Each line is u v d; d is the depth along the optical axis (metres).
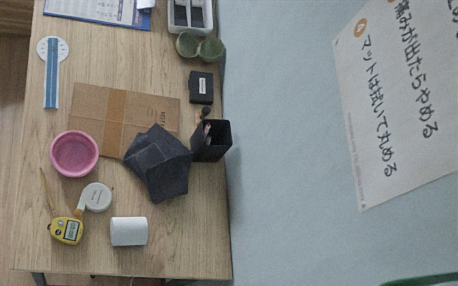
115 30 1.133
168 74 1.108
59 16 1.125
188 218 0.994
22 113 1.836
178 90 1.096
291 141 0.742
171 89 1.095
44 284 1.331
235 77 1.020
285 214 0.748
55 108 1.041
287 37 0.776
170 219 0.988
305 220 0.684
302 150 0.704
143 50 1.122
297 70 0.735
